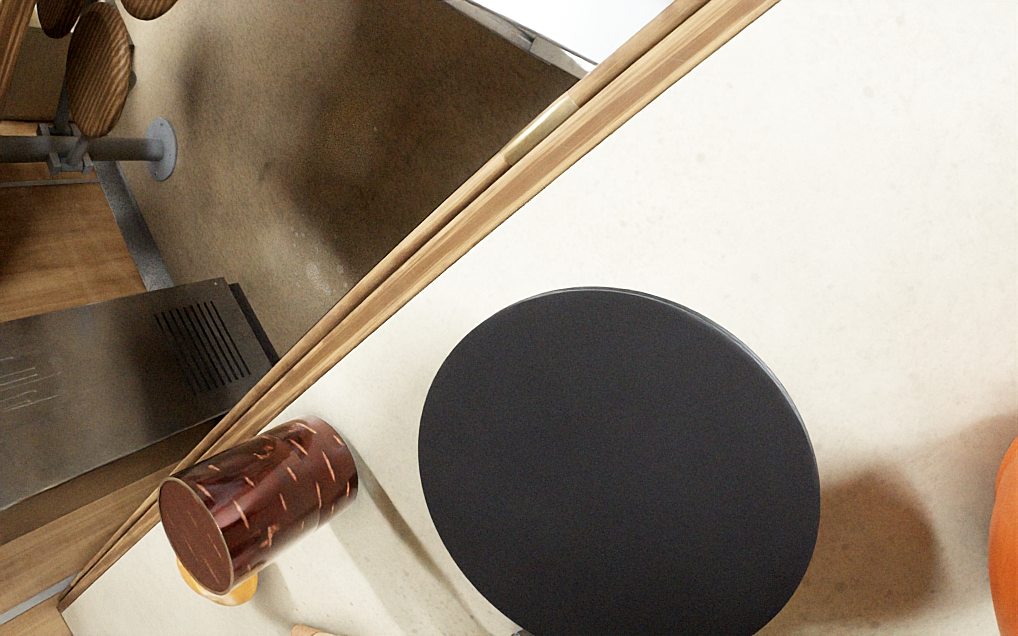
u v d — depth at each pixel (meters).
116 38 0.912
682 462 0.189
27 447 0.849
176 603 0.602
